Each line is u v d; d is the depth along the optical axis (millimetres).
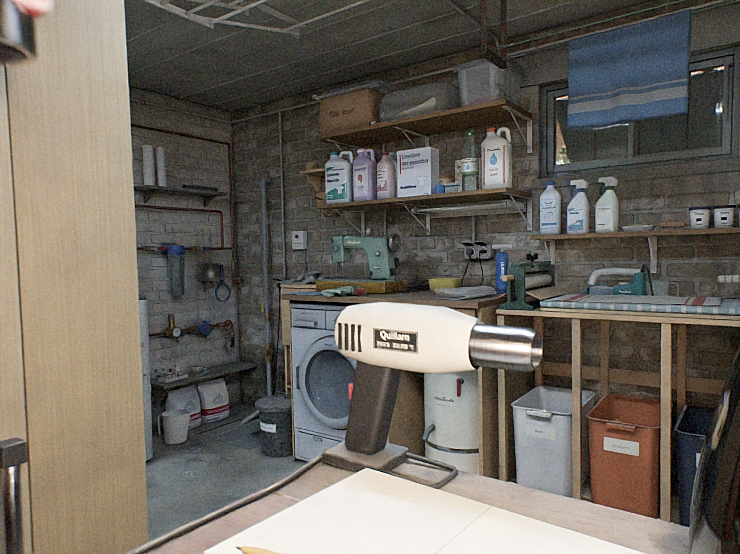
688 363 2301
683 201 2277
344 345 592
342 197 2944
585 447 2315
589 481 2335
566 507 503
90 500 902
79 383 884
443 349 520
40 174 831
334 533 439
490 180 2440
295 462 2856
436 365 531
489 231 2795
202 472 2753
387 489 518
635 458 1984
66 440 869
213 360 3827
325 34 2576
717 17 2172
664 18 1794
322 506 486
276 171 3670
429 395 2485
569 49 1961
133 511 965
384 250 2690
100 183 906
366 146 3223
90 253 894
